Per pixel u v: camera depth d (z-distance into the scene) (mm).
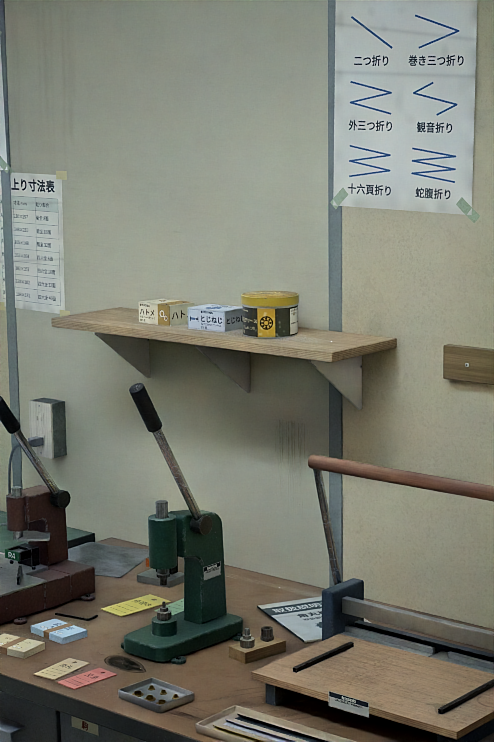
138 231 3285
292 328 2927
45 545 3062
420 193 2824
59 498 3036
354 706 2393
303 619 2899
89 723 2594
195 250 3191
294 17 2950
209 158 3133
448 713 2345
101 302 3384
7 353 3602
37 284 3504
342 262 2960
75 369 3466
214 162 3126
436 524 2908
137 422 3367
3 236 3551
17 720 2714
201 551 2781
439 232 2814
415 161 2821
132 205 3285
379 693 2425
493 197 2733
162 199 3229
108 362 3397
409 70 2802
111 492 3448
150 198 3250
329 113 2928
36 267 3498
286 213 3029
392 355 2917
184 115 3159
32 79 3422
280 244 3049
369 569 3023
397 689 2440
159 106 3198
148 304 3106
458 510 2873
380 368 2939
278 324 2908
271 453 3139
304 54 2948
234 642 2800
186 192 3184
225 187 3117
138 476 3388
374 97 2858
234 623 2814
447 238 2805
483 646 2507
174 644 2709
